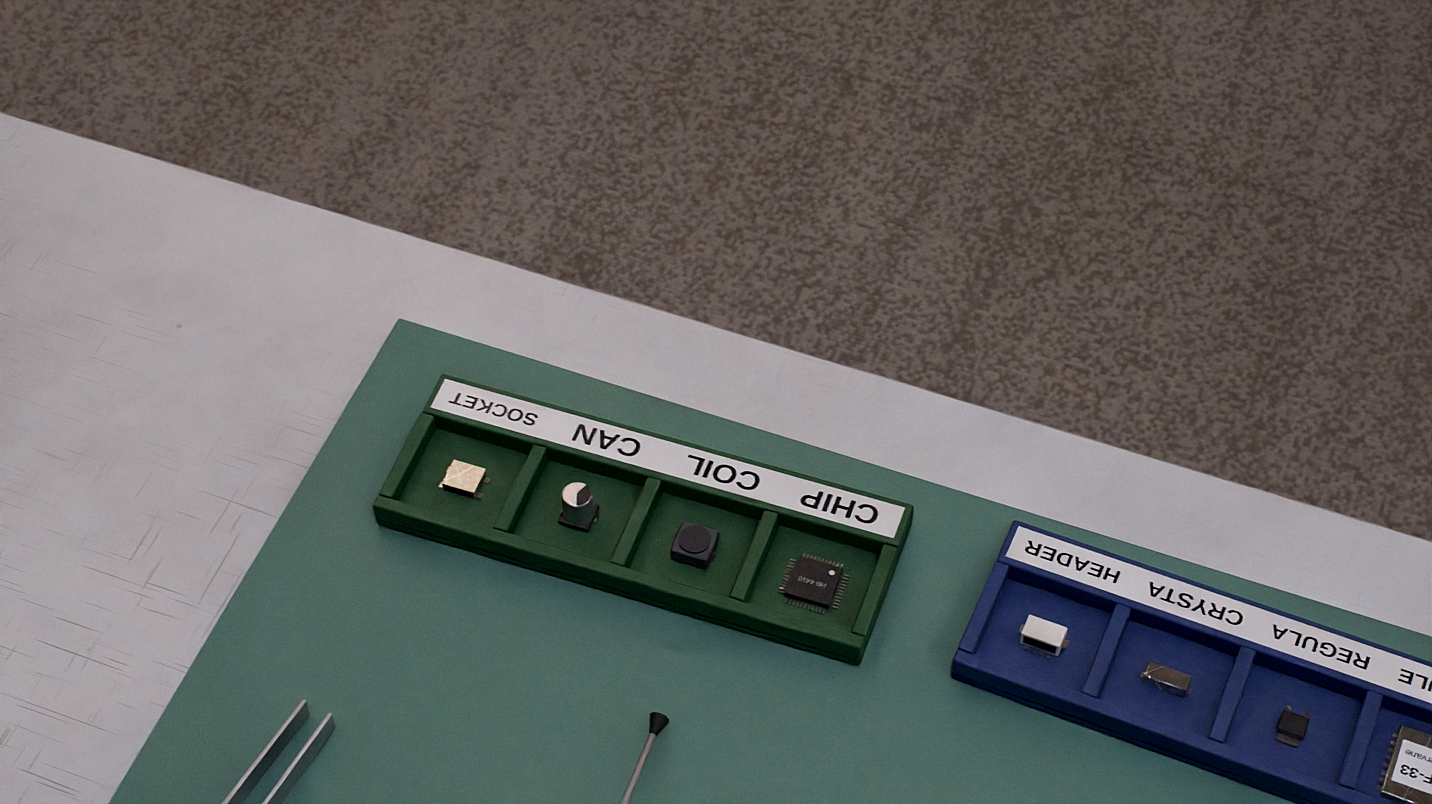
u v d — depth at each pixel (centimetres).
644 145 196.4
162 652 63.8
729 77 200.7
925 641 63.6
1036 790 61.0
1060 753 61.7
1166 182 193.6
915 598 64.4
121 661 63.7
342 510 66.2
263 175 194.8
